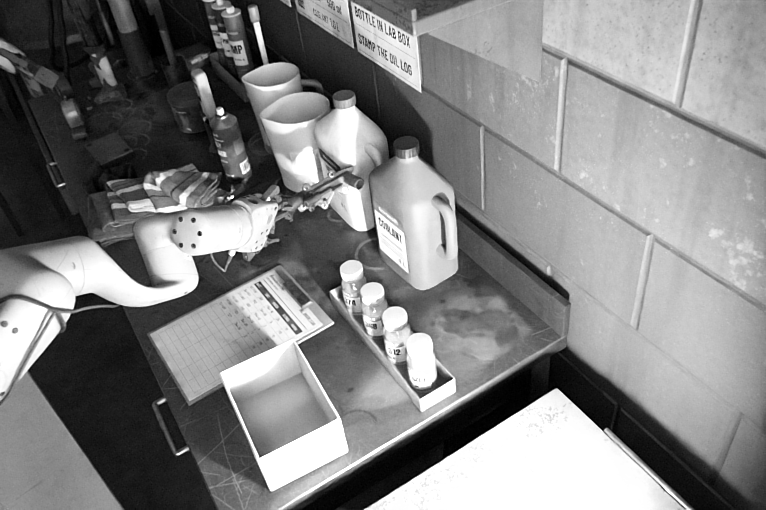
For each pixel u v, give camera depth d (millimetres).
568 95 1020
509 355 1246
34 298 854
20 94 4036
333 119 1443
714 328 964
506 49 985
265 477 1066
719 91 793
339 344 1309
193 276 1122
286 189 1707
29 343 860
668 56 834
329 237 1550
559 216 1172
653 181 944
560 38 984
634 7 847
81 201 1763
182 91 1939
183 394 1253
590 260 1149
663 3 808
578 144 1048
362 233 1548
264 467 1049
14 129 2978
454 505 1009
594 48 935
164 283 1096
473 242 1407
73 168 1887
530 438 1078
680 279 981
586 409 1371
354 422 1174
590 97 981
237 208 1178
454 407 1188
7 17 2908
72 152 1952
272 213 1269
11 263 881
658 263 1007
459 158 1386
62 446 1428
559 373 1404
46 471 1386
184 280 1105
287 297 1412
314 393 1215
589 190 1072
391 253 1403
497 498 1010
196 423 1207
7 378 850
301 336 1328
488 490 1021
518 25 974
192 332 1367
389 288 1407
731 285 908
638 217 1002
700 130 839
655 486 998
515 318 1311
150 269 1106
